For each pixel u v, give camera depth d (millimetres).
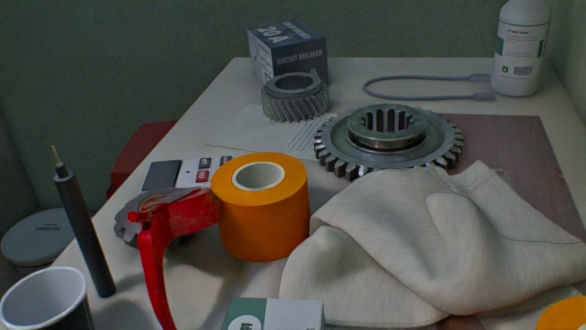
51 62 1562
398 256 401
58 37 1510
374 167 557
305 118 702
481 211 411
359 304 411
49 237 1632
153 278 373
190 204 414
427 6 1238
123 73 1527
